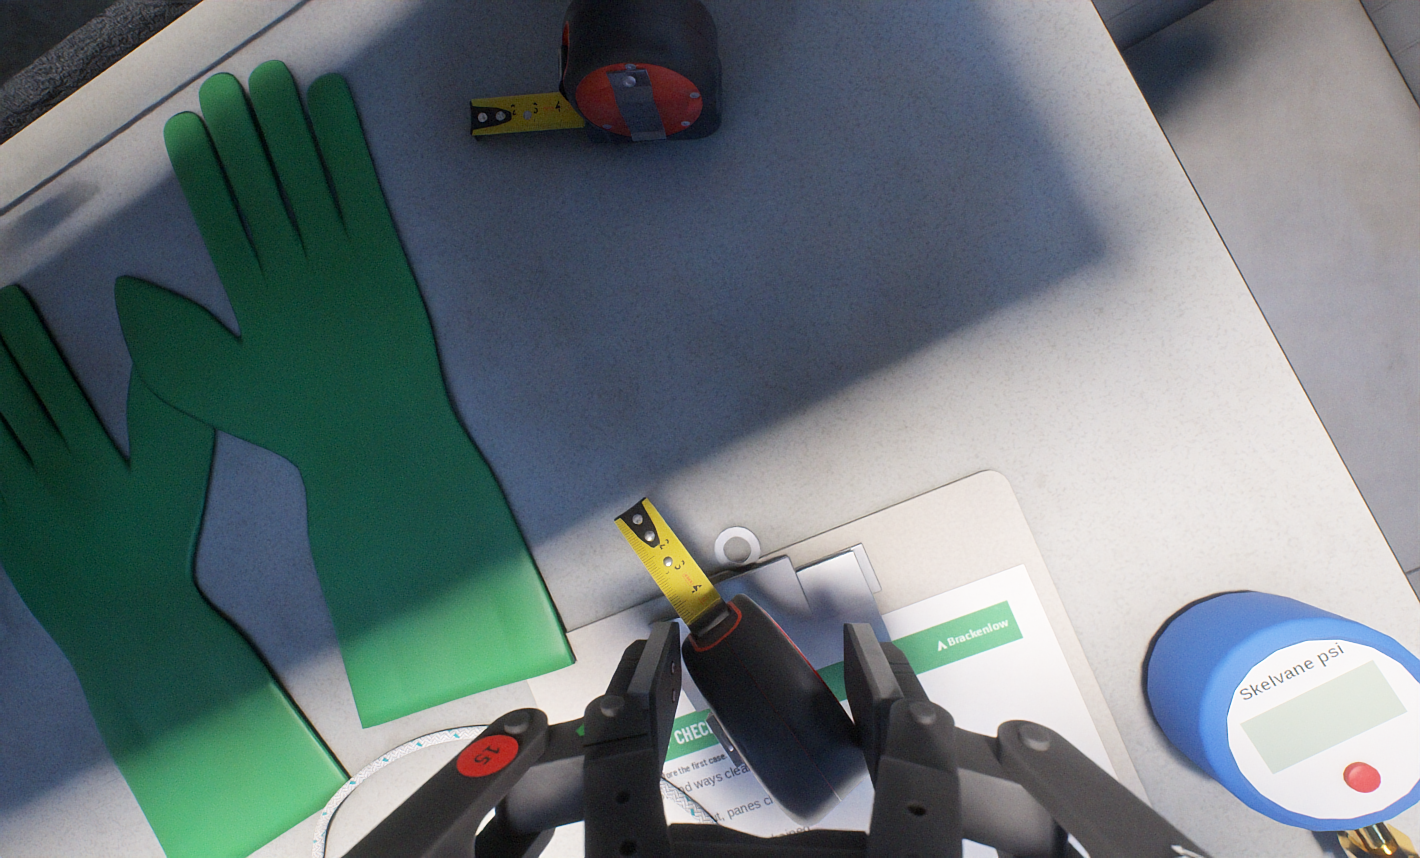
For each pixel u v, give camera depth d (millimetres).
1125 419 207
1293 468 201
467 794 88
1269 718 175
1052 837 91
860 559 216
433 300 239
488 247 235
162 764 261
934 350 214
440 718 246
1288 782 175
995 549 211
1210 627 190
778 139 218
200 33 247
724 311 224
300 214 241
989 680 213
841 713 125
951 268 212
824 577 211
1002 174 209
